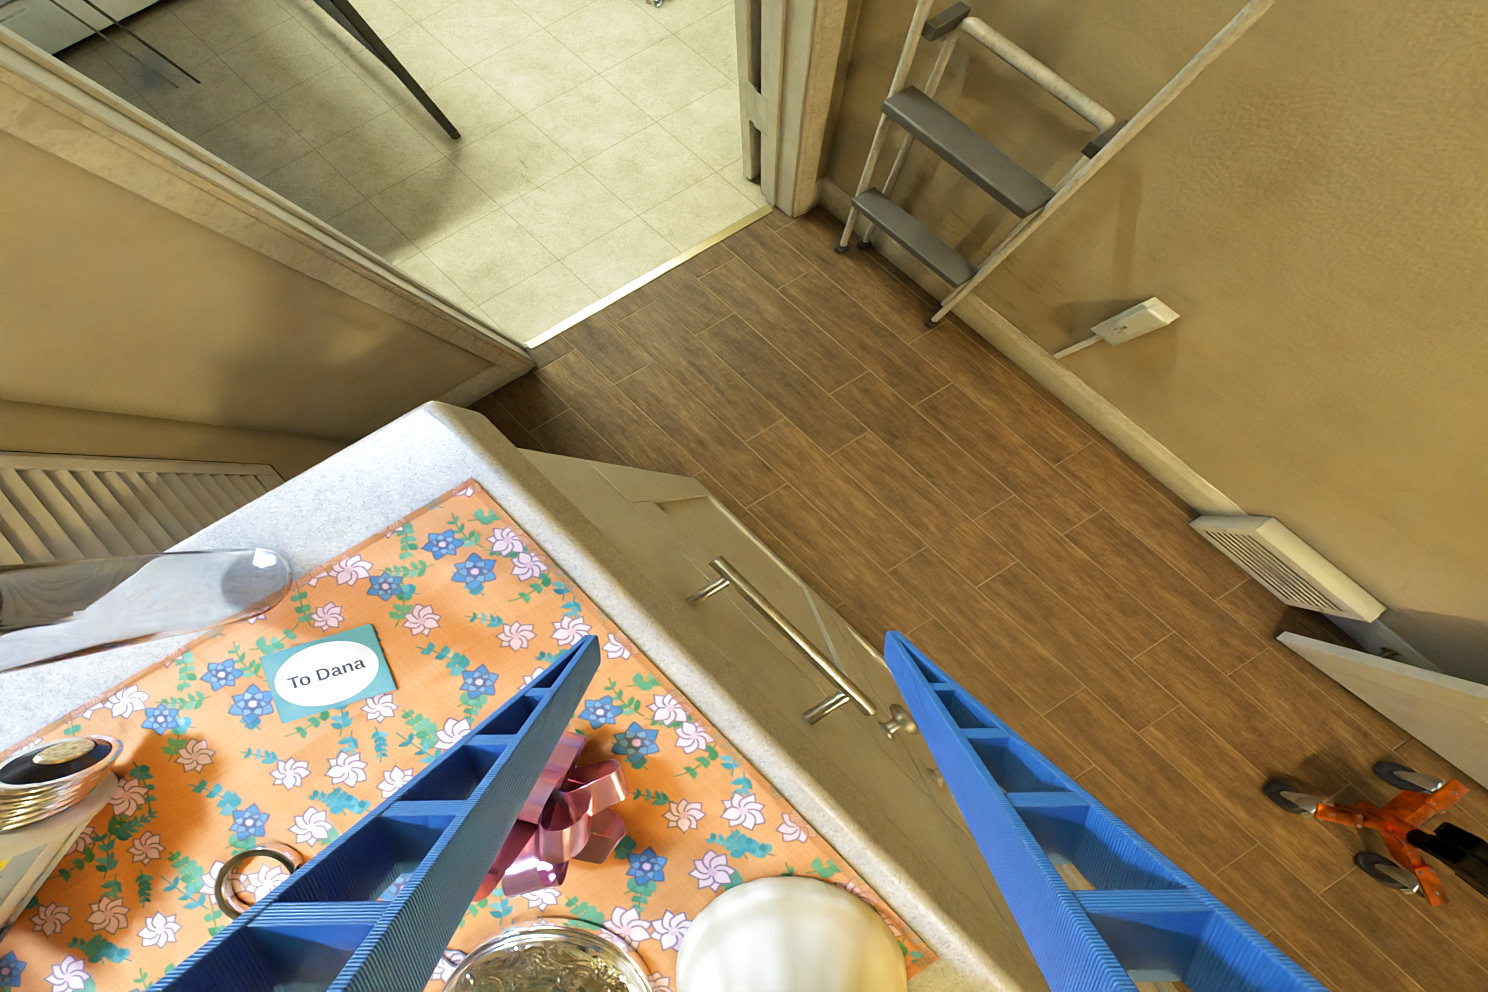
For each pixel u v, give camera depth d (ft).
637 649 0.505
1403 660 3.056
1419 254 1.562
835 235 3.786
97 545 1.588
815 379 3.616
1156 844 3.098
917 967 0.455
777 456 3.537
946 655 3.302
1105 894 0.188
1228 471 2.921
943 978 0.458
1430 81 1.284
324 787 0.493
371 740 0.498
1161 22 1.576
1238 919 0.178
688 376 3.645
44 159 1.266
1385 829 2.815
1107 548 3.379
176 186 1.450
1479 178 1.352
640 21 4.127
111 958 0.475
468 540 0.527
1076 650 3.285
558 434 3.605
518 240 3.850
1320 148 1.536
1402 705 2.868
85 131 1.245
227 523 0.541
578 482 0.969
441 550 0.526
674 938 0.464
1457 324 1.628
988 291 3.228
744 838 0.476
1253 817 3.107
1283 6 1.366
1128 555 3.368
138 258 1.591
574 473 1.002
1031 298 2.988
